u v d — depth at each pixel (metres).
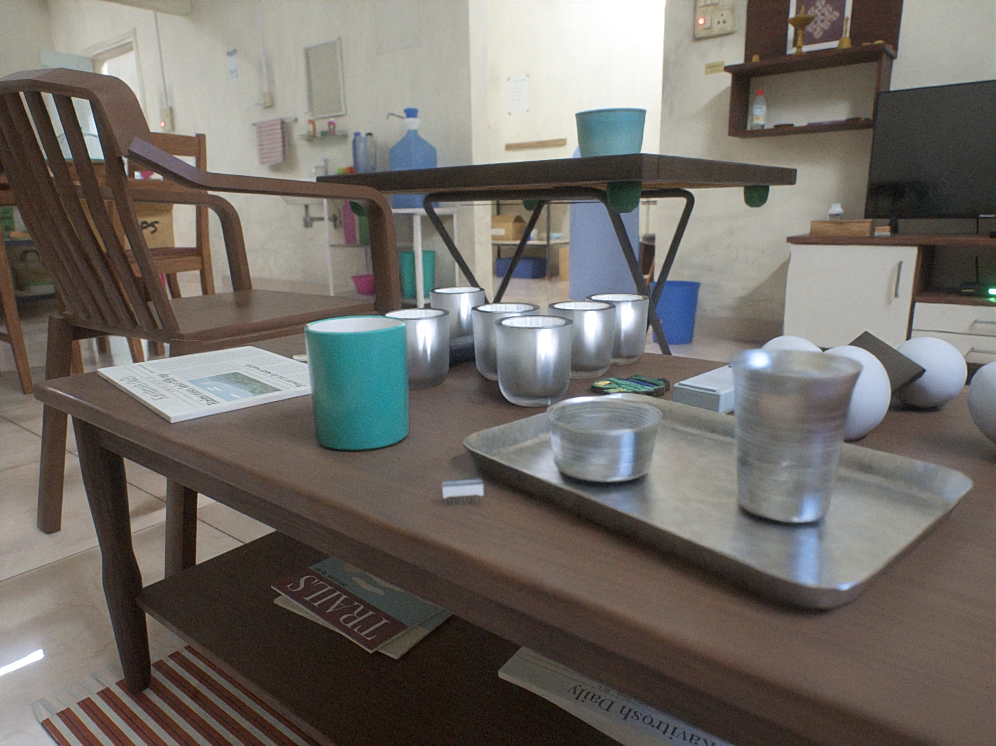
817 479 0.384
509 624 0.414
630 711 0.592
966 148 2.225
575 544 0.381
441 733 0.614
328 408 0.527
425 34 3.812
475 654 0.722
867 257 2.304
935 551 0.365
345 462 0.512
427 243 4.126
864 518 0.402
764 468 0.391
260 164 4.912
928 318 2.228
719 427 0.542
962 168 2.242
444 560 0.383
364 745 0.602
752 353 0.428
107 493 0.801
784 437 0.378
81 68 6.335
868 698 0.259
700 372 0.760
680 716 0.348
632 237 4.358
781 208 2.818
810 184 2.731
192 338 1.042
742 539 0.380
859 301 2.346
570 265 4.524
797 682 0.269
